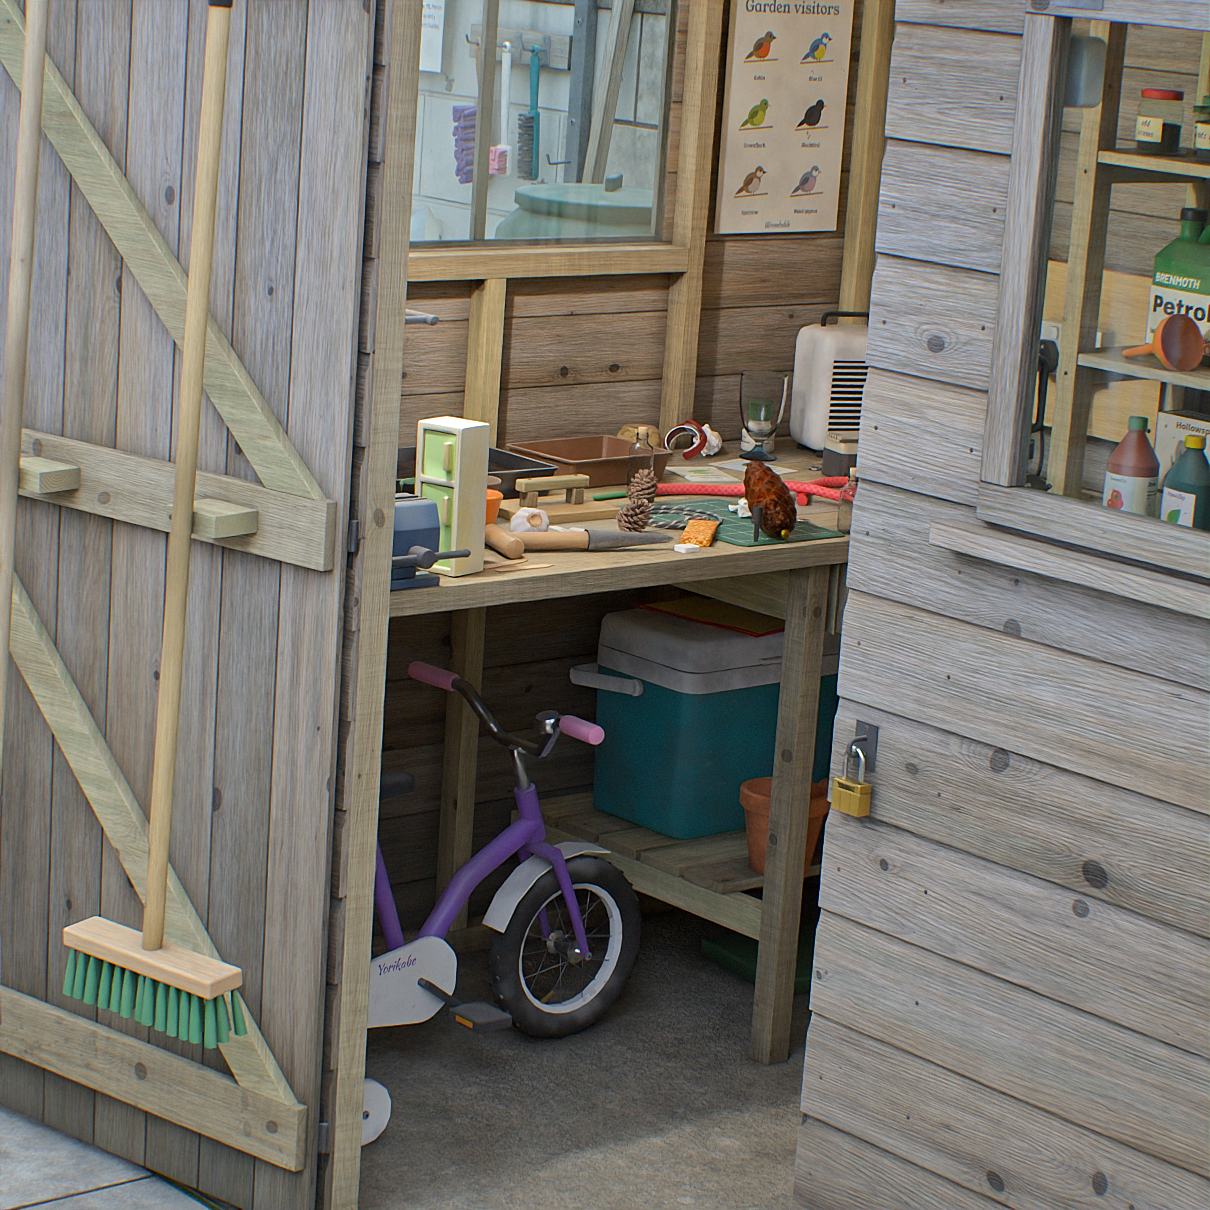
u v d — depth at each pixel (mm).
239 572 4198
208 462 4207
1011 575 3257
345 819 4176
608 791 5460
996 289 3240
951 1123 3396
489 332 5255
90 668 4408
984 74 3218
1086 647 3191
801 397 5616
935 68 3267
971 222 3251
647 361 5561
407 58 3976
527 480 4882
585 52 6417
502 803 5559
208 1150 4389
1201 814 3109
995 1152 3352
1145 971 3174
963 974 3368
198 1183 4414
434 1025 5157
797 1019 5302
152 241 4189
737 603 5121
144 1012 4179
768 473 4885
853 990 3489
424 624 5356
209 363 4152
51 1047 4540
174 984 4134
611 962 5183
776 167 5645
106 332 4297
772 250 5702
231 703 4240
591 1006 5158
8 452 4276
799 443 5679
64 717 4425
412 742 5394
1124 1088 3209
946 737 3354
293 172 4041
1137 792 3167
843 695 3456
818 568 4913
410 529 4319
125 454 4283
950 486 3309
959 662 3323
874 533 3398
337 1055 4253
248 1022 4286
